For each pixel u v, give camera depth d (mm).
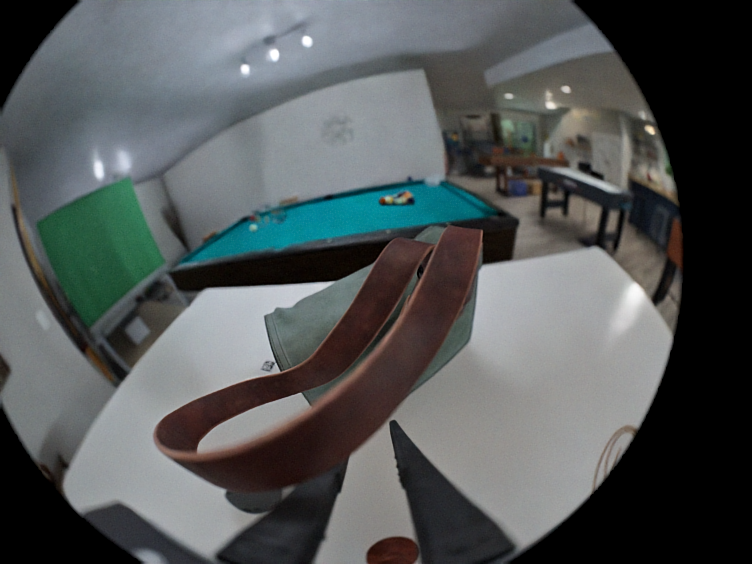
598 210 1336
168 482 148
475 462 141
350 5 629
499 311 376
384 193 1813
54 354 330
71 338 508
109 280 1088
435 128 2306
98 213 990
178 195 3878
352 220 1324
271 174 3240
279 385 160
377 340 210
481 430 184
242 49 933
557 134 2607
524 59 719
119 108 755
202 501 132
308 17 733
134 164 2055
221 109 1981
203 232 4244
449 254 104
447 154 5429
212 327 638
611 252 709
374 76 2110
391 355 70
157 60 575
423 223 900
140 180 2983
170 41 480
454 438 196
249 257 1131
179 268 1389
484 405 220
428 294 92
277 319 245
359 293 139
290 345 199
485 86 2227
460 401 250
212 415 112
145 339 1511
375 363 65
